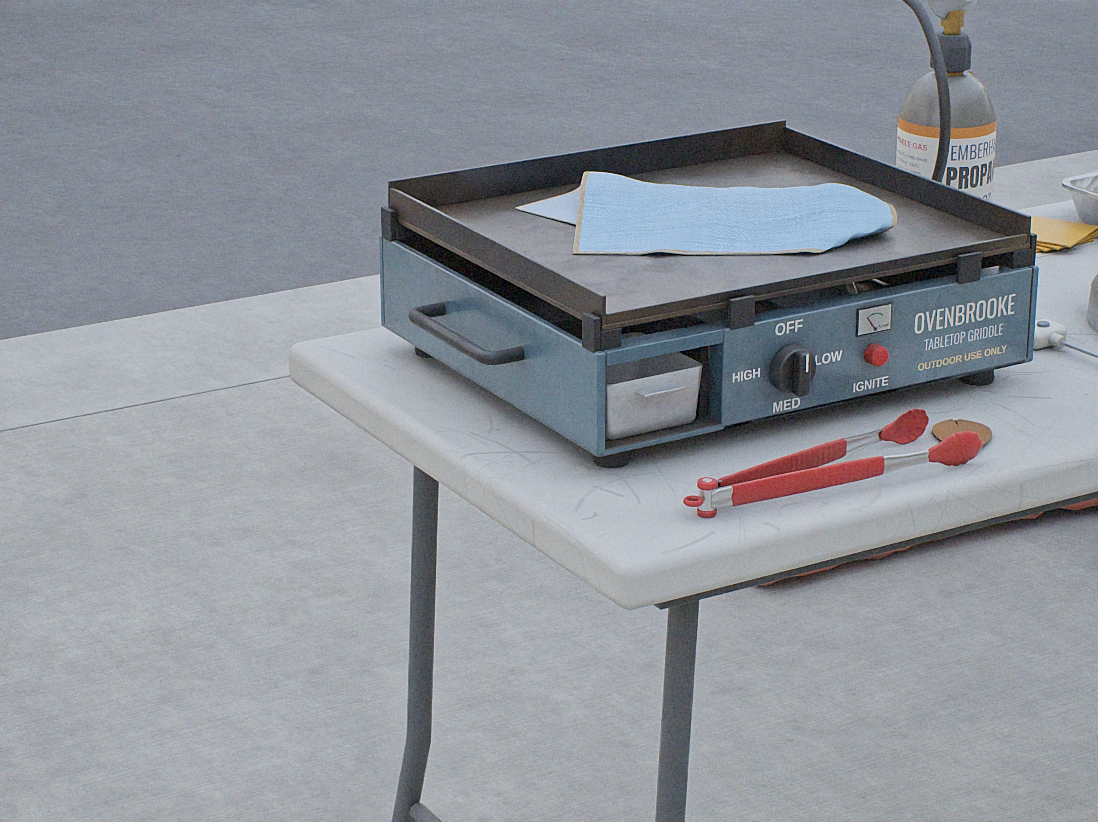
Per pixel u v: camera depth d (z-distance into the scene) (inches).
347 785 124.65
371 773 125.76
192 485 160.36
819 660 137.28
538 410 86.14
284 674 135.84
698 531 79.84
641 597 77.98
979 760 126.88
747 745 128.38
